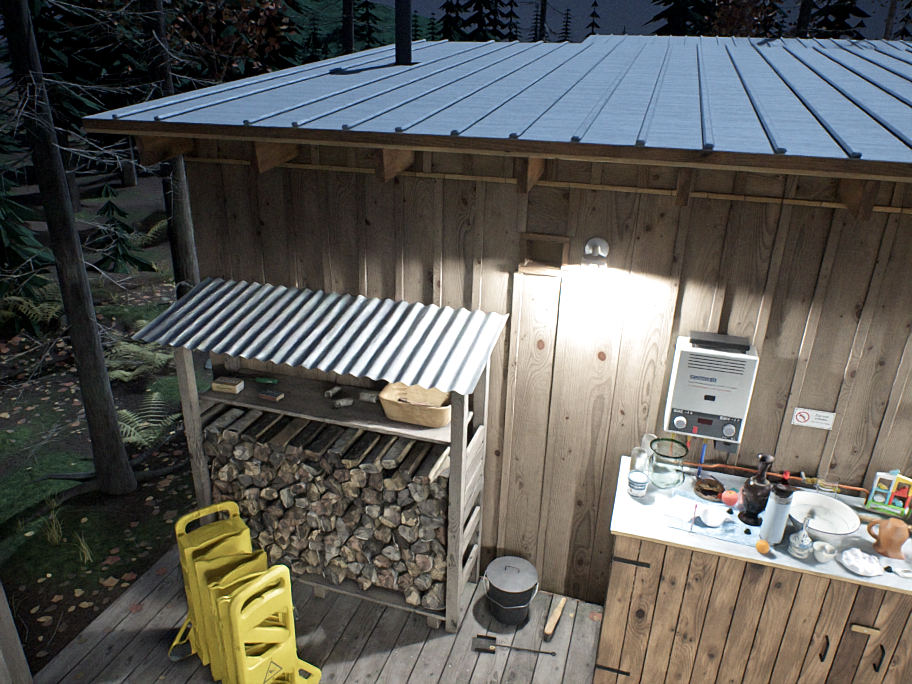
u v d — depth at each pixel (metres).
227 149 3.242
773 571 2.535
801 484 2.969
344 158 3.070
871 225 2.507
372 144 2.628
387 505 3.232
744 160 2.238
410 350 2.893
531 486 3.418
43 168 3.544
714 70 4.159
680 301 2.838
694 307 2.829
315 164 3.117
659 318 2.893
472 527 3.363
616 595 2.801
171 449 4.907
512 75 4.033
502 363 3.209
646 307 2.893
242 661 2.590
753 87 3.511
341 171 3.099
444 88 3.589
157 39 5.871
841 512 2.684
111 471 4.277
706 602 2.677
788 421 2.874
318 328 3.056
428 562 3.285
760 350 2.800
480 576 3.744
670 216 2.723
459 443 2.918
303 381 3.561
